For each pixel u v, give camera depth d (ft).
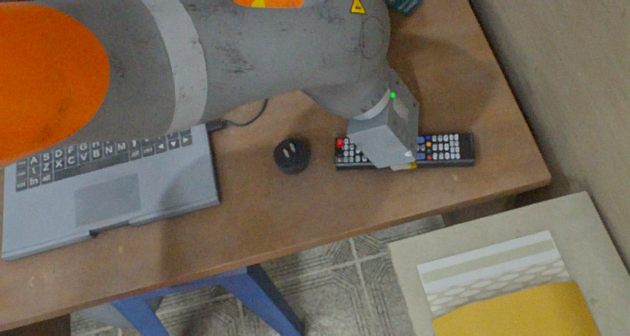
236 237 2.847
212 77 1.770
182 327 5.251
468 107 2.994
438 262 2.648
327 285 5.240
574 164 2.892
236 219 2.891
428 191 2.816
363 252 5.332
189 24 1.712
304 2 2.017
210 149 3.048
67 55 1.408
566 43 2.630
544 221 2.671
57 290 2.852
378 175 2.891
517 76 3.337
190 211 2.927
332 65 1.959
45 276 2.895
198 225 2.905
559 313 2.366
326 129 3.052
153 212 2.907
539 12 2.822
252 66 1.825
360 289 5.182
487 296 2.550
